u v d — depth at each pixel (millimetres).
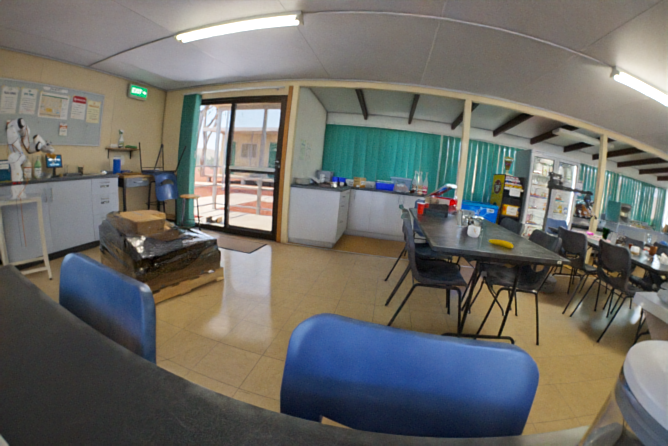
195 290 2042
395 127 4817
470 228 1729
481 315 2100
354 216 4563
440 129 4786
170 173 3571
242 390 1115
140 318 403
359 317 1990
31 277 1431
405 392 413
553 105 2669
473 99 3061
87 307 481
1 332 231
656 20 643
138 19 1471
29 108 1512
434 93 3132
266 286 2343
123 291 448
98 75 2334
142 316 397
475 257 1383
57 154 2009
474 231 1710
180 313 1664
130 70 2564
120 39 1720
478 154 4666
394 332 431
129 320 431
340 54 2487
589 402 955
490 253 1342
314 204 3674
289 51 2458
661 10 553
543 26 1281
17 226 1393
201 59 2558
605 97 1903
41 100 1637
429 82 2982
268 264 2891
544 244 1730
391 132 4876
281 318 1851
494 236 1831
